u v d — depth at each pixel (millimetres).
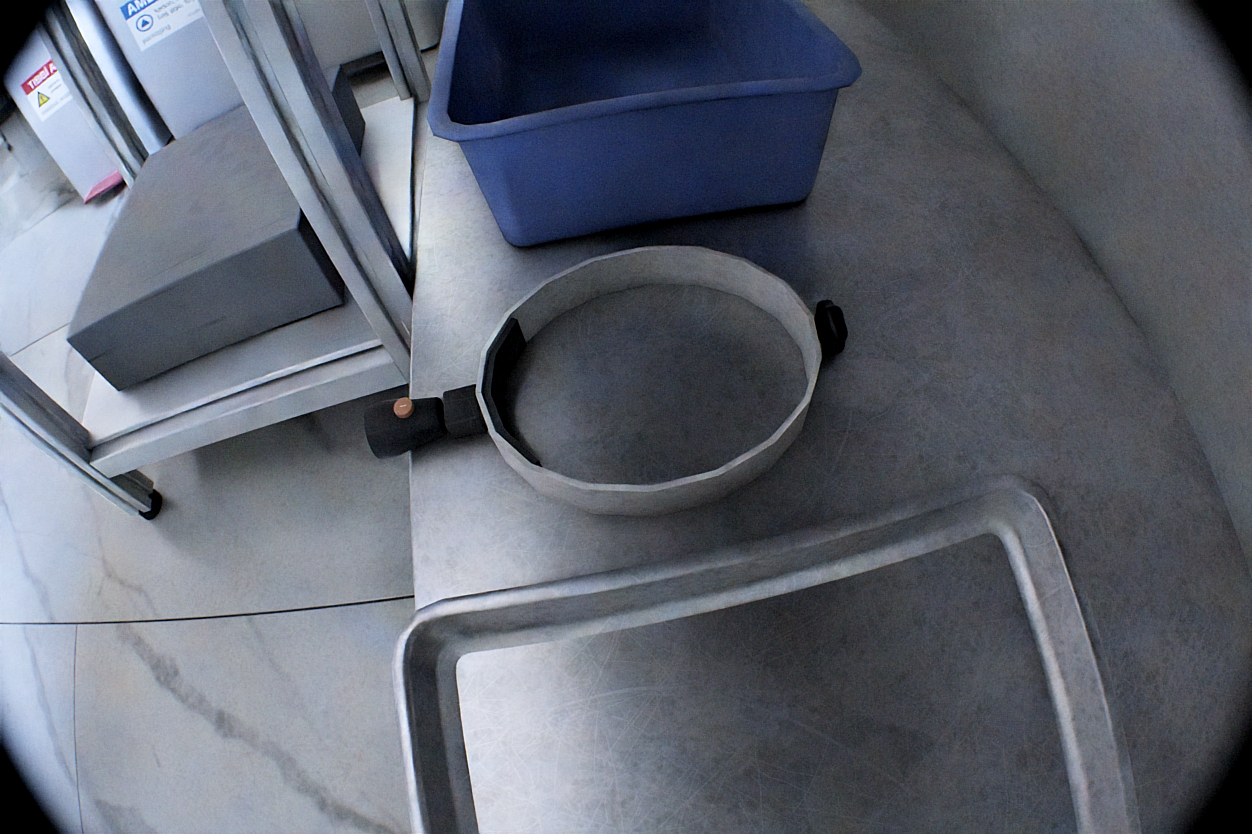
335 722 485
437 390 389
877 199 443
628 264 396
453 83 379
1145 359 347
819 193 450
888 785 245
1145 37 298
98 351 470
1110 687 218
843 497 327
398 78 699
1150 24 285
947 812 231
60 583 572
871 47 577
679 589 294
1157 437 315
